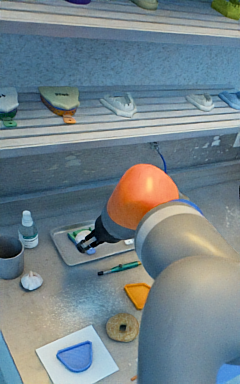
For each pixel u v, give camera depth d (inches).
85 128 34.30
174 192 31.27
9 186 42.57
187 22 31.77
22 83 34.92
